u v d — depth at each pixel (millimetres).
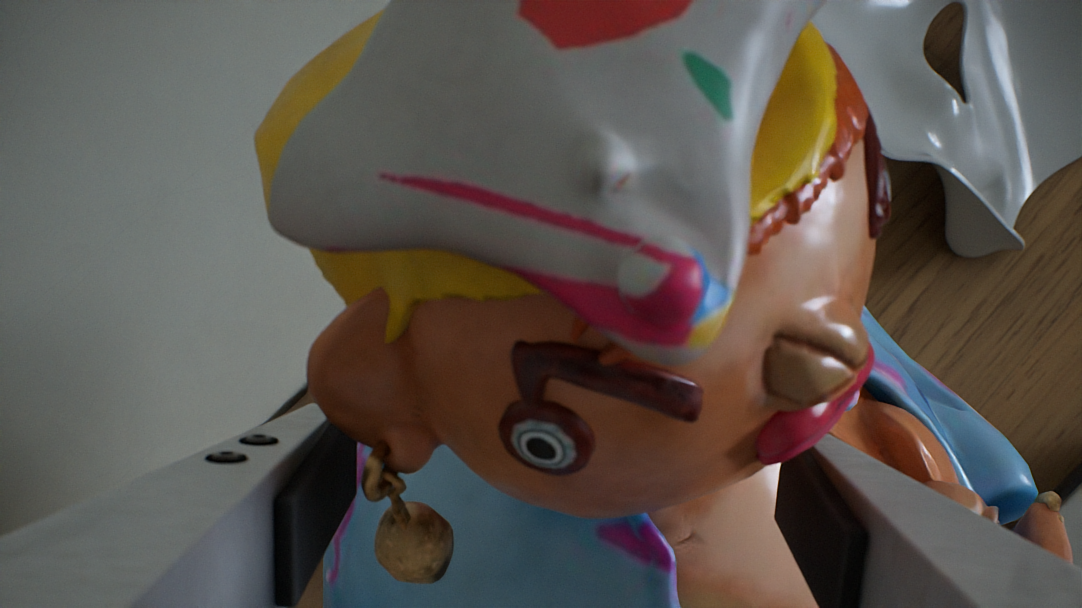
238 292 257
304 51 216
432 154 85
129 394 251
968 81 389
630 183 83
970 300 399
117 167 197
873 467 118
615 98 84
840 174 97
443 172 85
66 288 209
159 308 237
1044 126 414
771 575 147
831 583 108
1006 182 405
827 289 100
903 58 377
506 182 84
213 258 240
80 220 199
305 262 271
